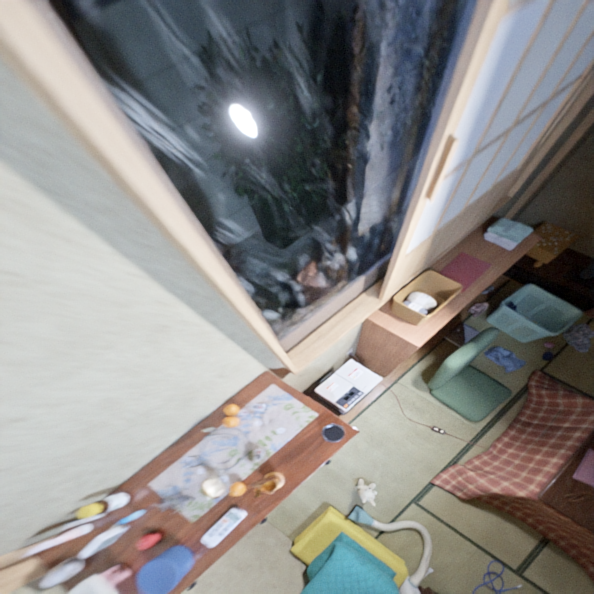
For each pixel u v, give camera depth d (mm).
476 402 1542
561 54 483
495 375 1683
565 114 810
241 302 379
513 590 1339
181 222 230
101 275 250
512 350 1729
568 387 1640
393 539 1430
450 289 1010
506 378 1674
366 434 1606
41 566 625
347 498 1502
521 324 1598
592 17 457
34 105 152
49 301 237
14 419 308
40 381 293
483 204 894
